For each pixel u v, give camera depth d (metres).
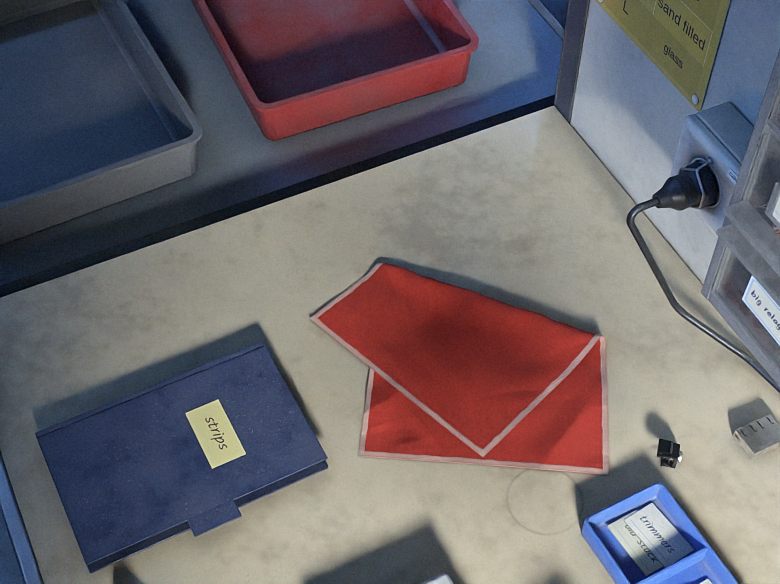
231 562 0.947
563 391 1.045
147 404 1.019
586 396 1.042
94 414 1.014
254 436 0.999
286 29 1.404
